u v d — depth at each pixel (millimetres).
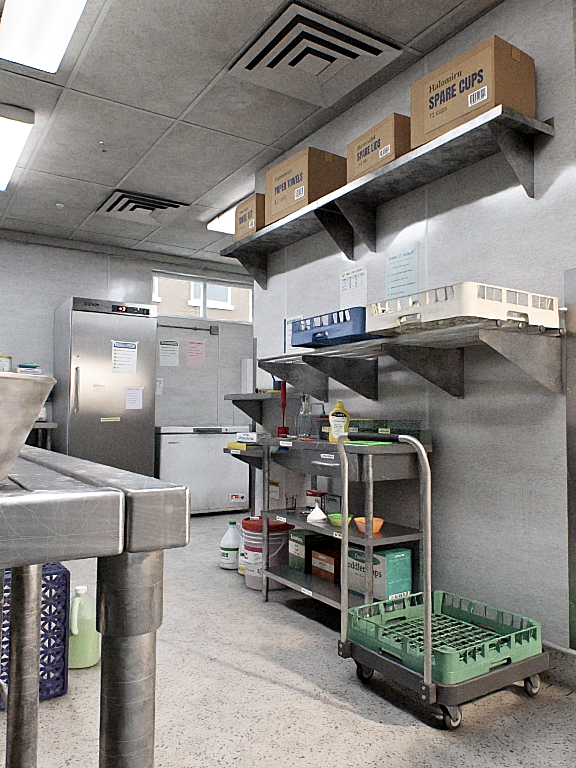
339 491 3251
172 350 6316
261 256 3971
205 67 2917
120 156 3928
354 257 3205
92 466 604
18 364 5510
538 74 2286
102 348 5171
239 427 5995
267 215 3382
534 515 2241
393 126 2514
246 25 2601
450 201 2642
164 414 6244
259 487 3987
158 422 6206
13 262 5518
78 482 514
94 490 412
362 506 3084
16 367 5500
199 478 5747
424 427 2732
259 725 1882
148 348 5391
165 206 4821
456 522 2556
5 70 2948
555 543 2165
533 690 2081
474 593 2464
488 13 2497
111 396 5197
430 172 2633
